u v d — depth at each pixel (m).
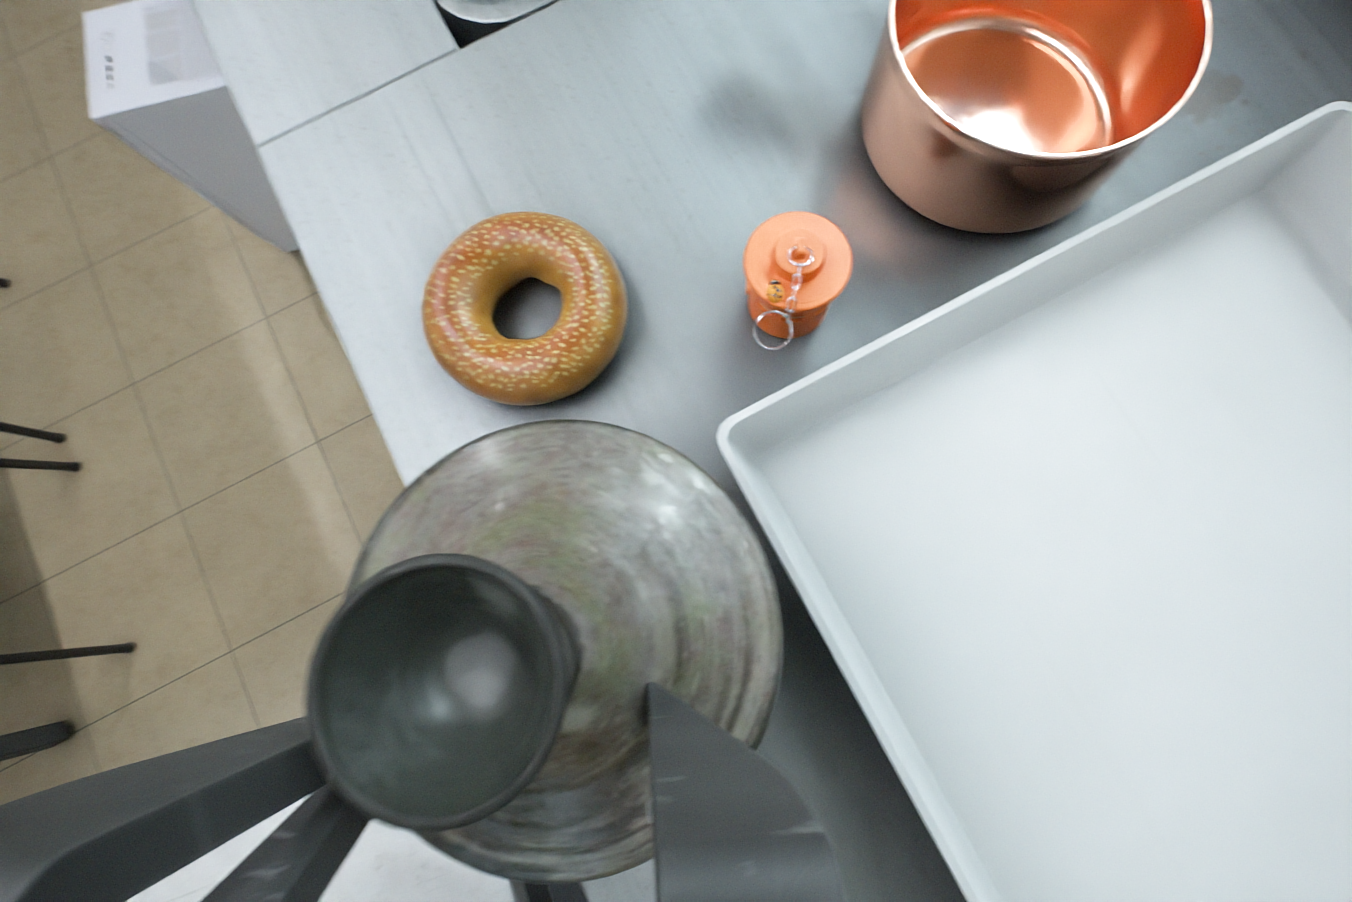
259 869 0.097
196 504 1.248
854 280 0.311
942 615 0.277
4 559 1.247
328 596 1.203
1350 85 0.316
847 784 0.271
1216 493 0.281
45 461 1.213
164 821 0.074
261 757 0.090
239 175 1.083
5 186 1.398
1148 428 0.287
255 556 1.224
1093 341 0.295
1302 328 0.292
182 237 1.354
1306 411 0.285
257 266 1.333
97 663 1.202
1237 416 0.286
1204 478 0.282
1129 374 0.292
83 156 1.402
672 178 0.325
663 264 0.317
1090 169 0.258
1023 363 0.295
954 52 0.327
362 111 0.341
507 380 0.277
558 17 0.346
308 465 1.251
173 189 1.376
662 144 0.329
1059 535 0.281
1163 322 0.295
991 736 0.268
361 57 0.347
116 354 1.314
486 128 0.336
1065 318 0.298
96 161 1.398
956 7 0.321
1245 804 0.258
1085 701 0.268
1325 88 0.316
